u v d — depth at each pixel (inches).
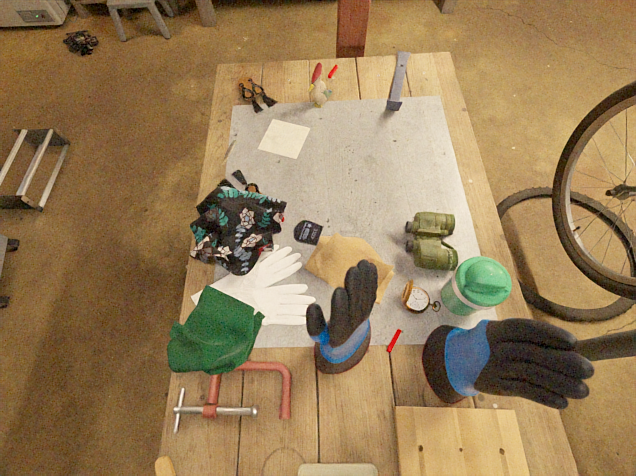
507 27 89.08
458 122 34.29
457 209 29.90
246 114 36.06
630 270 59.58
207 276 28.27
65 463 50.80
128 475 49.74
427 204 30.26
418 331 25.52
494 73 82.06
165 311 60.10
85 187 72.78
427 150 32.88
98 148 77.41
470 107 77.73
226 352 24.94
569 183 50.61
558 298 58.01
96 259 65.19
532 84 79.89
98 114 82.11
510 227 64.17
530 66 82.48
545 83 79.82
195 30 94.68
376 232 29.28
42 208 70.64
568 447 22.05
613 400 51.15
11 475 50.51
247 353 24.95
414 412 22.63
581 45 84.74
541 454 21.94
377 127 34.44
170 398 24.34
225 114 36.26
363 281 15.52
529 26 88.80
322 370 24.11
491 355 17.05
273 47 90.10
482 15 91.69
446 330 23.46
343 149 33.41
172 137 77.91
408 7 94.78
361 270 15.20
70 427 52.83
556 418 22.76
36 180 74.17
